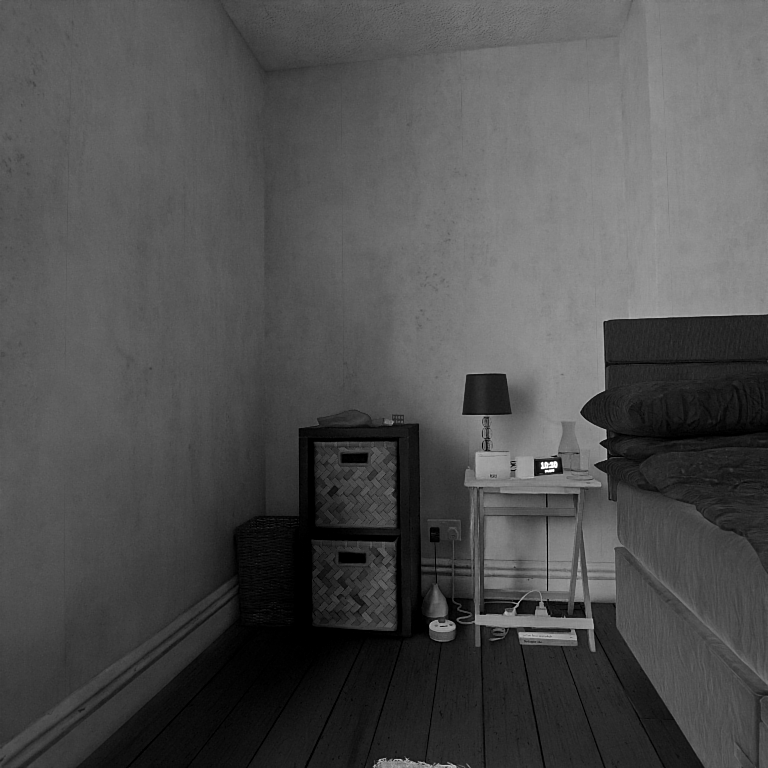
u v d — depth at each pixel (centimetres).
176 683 170.5
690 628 122.6
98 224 145.3
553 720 148.2
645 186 212.3
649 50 205.0
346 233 257.7
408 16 229.4
